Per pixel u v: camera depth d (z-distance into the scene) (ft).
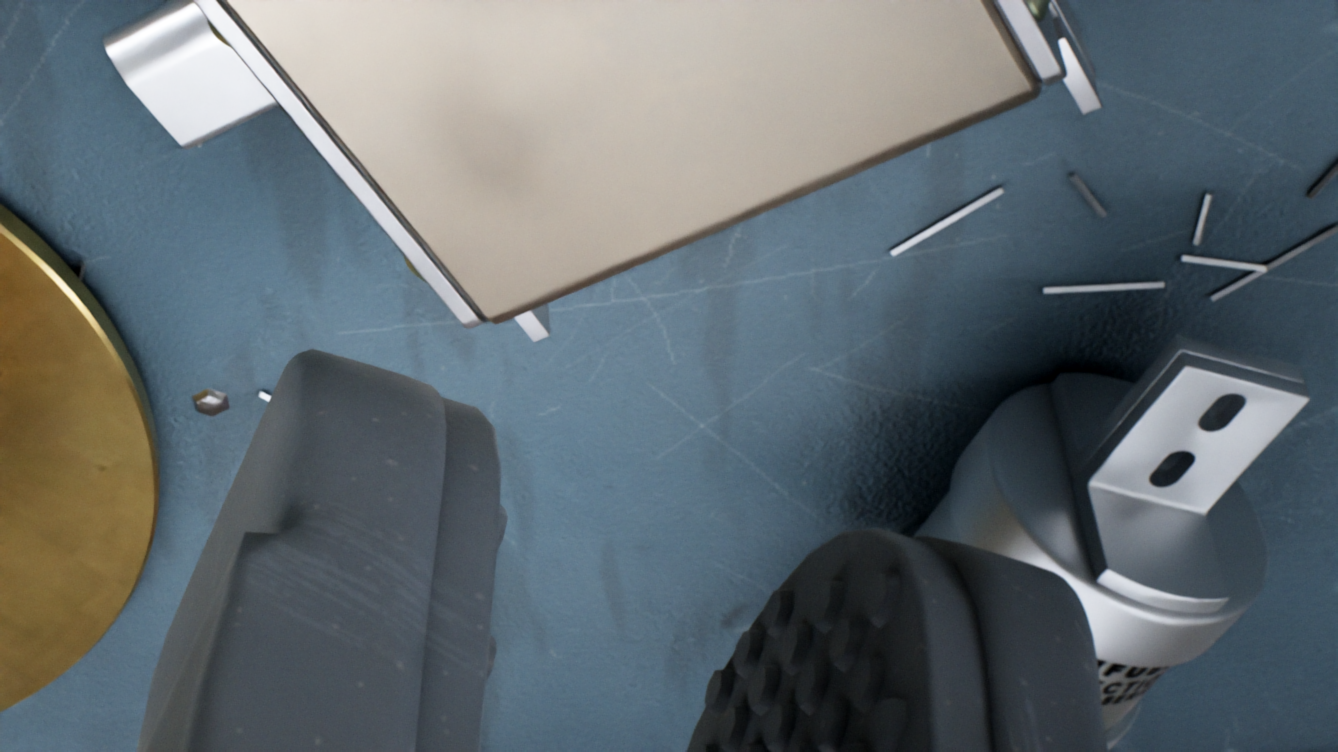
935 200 0.757
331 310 0.805
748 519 0.868
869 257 0.776
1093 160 0.743
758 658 0.488
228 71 0.664
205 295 0.803
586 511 0.870
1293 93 0.721
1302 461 0.832
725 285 0.788
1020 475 0.765
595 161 0.625
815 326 0.799
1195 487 0.760
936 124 0.611
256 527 0.414
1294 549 0.864
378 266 0.790
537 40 0.599
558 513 0.871
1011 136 0.738
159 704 0.476
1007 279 0.779
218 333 0.816
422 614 0.385
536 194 0.634
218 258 0.791
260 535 0.389
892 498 0.856
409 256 0.655
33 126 0.756
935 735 0.400
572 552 0.886
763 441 0.839
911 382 0.815
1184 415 0.738
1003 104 0.605
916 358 0.807
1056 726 0.405
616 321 0.802
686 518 0.869
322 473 0.401
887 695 0.421
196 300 0.805
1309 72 0.715
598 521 0.873
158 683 0.487
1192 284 0.777
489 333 0.809
